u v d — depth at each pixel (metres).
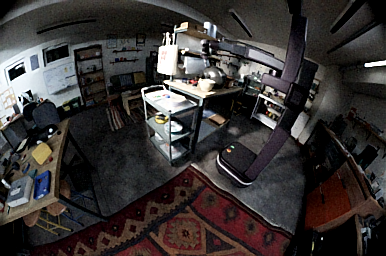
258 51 0.547
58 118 0.591
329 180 0.449
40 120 0.394
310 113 1.650
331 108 0.987
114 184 0.898
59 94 1.413
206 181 1.141
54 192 0.156
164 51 0.974
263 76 0.581
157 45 3.095
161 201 0.875
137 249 0.414
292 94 0.446
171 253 0.449
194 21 1.440
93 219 0.485
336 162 0.480
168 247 0.494
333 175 0.417
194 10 1.206
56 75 1.130
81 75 1.765
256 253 0.389
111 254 0.284
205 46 0.623
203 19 1.439
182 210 0.826
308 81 0.348
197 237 0.601
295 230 0.445
